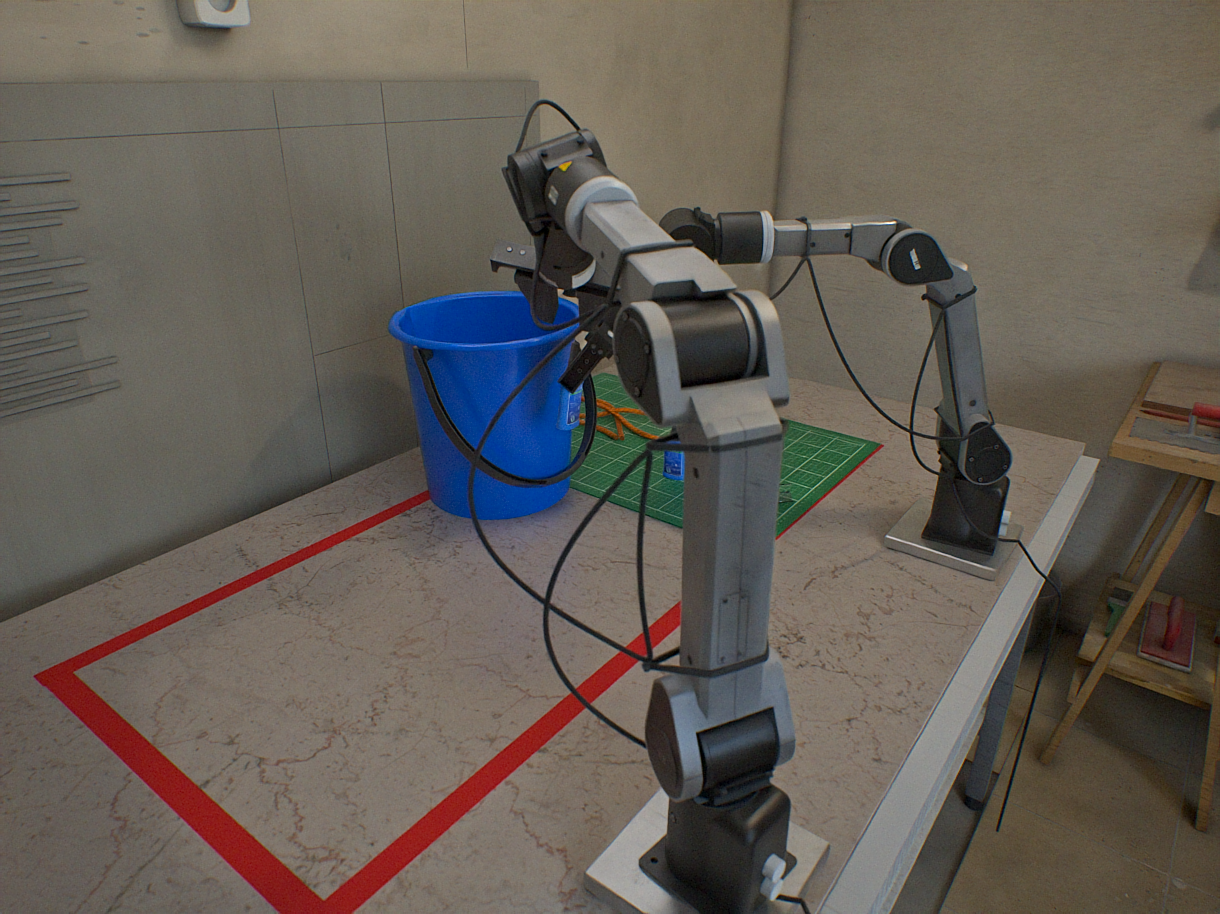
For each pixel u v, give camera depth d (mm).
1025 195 2030
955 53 2021
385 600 993
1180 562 2089
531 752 773
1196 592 2089
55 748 773
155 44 1024
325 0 1183
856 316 2394
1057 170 1971
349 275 1309
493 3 1421
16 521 1020
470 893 640
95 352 1042
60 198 968
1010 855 1652
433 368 1077
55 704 827
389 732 795
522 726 804
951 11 1996
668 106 1892
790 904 615
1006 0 1922
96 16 967
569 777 746
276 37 1141
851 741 789
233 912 625
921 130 2125
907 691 854
